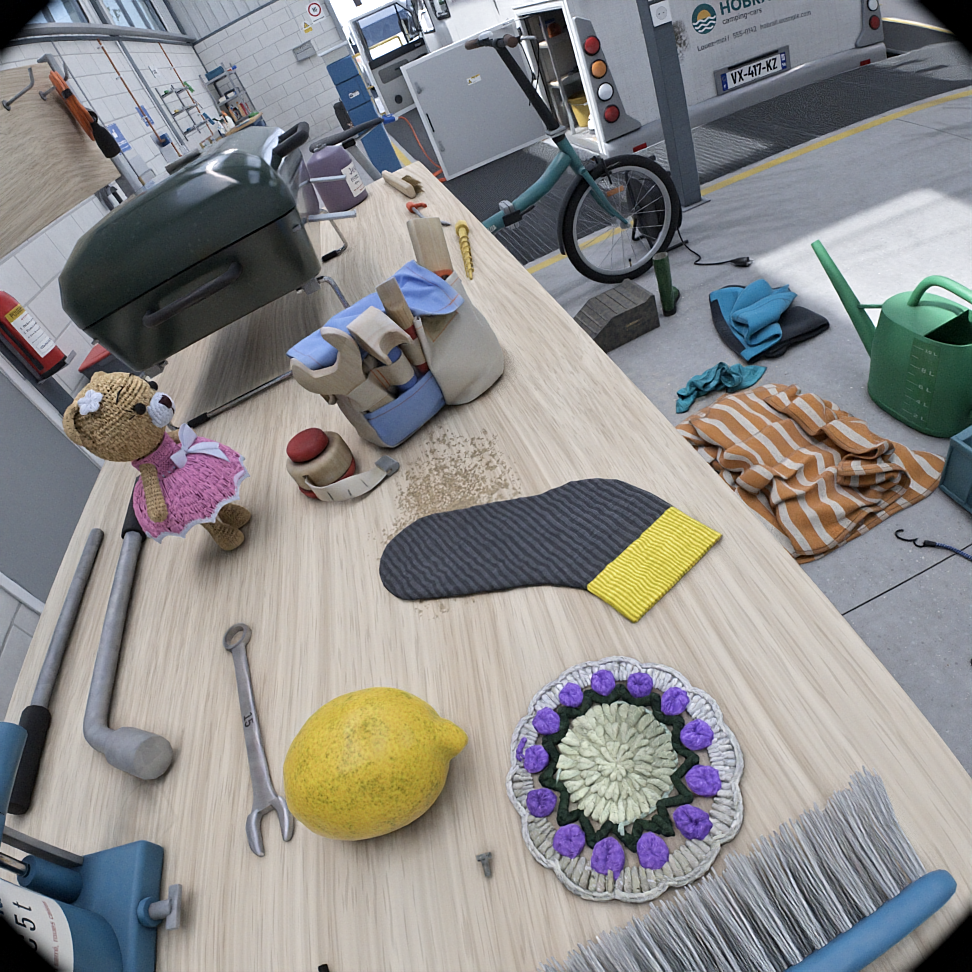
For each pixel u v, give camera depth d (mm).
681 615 326
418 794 265
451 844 282
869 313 1675
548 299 645
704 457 1468
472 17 4691
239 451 662
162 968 277
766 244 2150
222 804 344
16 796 382
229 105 9680
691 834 242
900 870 198
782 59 3367
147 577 553
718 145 3051
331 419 634
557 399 509
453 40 5709
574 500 412
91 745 399
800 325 1685
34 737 426
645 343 1979
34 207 825
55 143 954
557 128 1876
